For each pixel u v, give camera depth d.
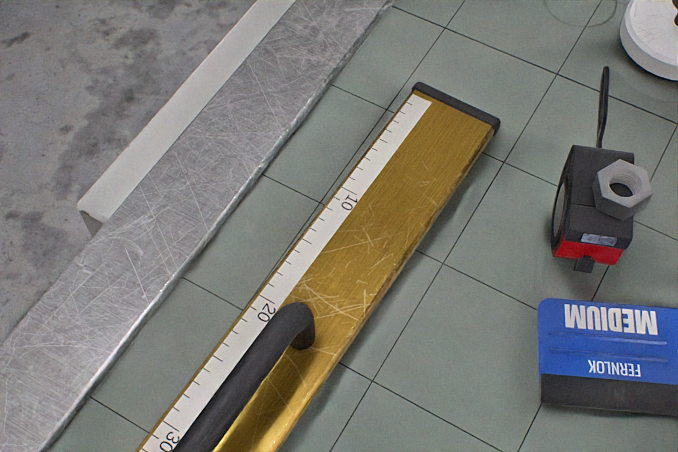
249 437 0.507
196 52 1.890
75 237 1.647
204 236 0.596
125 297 0.571
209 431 0.458
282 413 0.515
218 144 0.636
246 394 0.472
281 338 0.486
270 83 0.666
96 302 0.569
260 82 0.667
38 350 0.552
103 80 1.849
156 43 1.904
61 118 1.796
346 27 0.696
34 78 1.852
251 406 0.517
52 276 1.603
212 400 0.468
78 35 1.916
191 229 0.598
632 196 0.515
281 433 0.509
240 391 0.470
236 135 0.640
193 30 1.923
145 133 0.691
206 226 0.599
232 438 0.507
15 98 1.824
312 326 0.518
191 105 0.706
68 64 1.872
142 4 1.965
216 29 1.925
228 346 0.537
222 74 0.723
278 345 0.485
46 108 1.809
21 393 0.537
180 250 0.590
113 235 0.596
